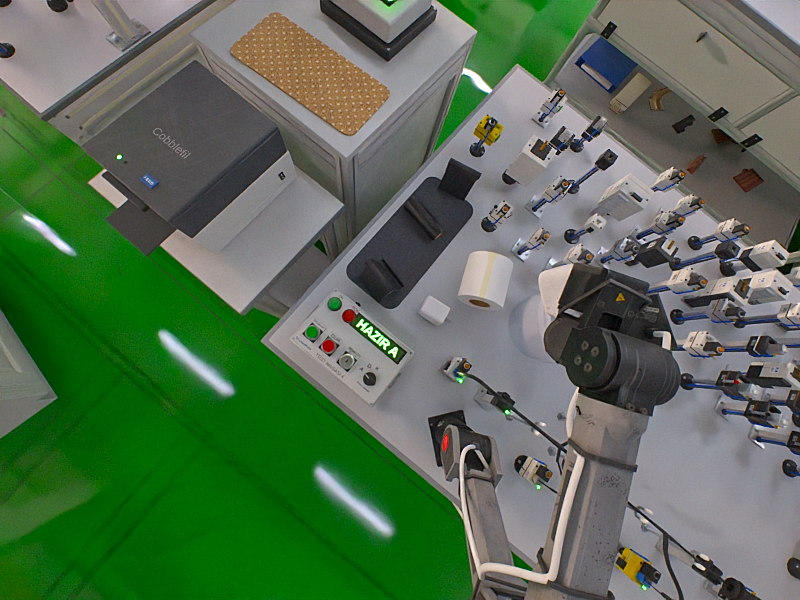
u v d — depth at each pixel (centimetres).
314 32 71.4
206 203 54.7
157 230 59.0
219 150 53.8
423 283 72.5
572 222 80.7
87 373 138.7
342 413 148.4
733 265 81.4
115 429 135.6
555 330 35.5
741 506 70.7
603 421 25.9
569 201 81.9
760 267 75.3
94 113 78.3
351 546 137.4
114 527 128.2
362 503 141.5
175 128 53.7
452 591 138.4
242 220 67.0
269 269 69.0
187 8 80.3
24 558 122.0
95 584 123.3
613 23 142.2
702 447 72.5
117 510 129.5
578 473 25.3
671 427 72.6
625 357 25.4
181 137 53.5
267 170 62.8
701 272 82.5
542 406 70.0
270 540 134.2
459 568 140.7
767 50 117.8
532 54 208.6
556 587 24.2
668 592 65.0
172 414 139.6
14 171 152.7
